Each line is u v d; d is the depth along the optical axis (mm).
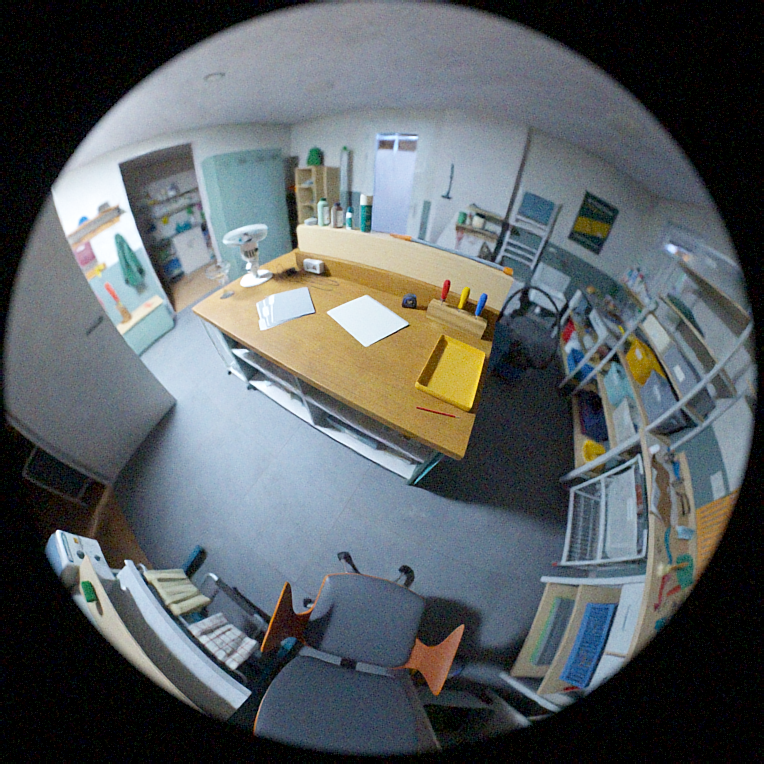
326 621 516
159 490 1036
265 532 1053
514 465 1438
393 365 781
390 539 1112
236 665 247
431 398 702
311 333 863
